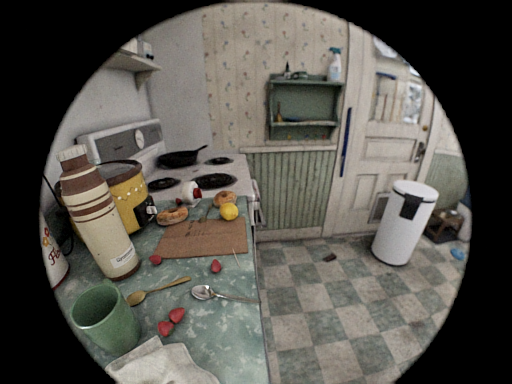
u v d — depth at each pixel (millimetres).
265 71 1185
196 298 352
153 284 379
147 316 316
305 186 1650
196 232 531
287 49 1122
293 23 1034
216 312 327
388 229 1497
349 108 1319
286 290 1418
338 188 1675
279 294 1389
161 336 286
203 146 1348
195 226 558
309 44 1111
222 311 328
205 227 552
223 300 348
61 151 249
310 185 1646
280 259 1705
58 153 248
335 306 1281
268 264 1655
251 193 777
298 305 1305
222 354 265
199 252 459
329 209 1783
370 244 1841
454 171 1699
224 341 282
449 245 1741
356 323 1160
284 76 1165
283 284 1467
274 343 1085
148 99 1198
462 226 1765
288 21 1026
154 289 368
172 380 203
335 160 1544
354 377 883
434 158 1604
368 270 1550
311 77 1214
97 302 268
